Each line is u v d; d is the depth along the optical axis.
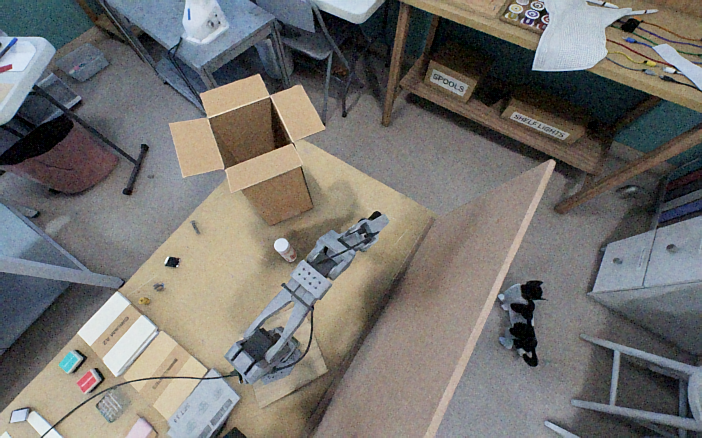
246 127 0.535
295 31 1.510
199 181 1.673
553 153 1.441
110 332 0.581
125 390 0.556
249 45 1.230
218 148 0.454
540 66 0.970
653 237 1.172
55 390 0.559
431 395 0.277
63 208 1.620
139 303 0.623
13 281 1.220
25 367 1.293
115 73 2.061
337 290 0.625
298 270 0.366
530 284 1.165
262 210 0.601
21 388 1.259
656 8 0.991
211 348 0.583
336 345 0.580
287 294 0.364
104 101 1.951
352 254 0.395
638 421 1.008
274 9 1.259
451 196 1.596
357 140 1.768
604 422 1.162
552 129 1.429
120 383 0.562
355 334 0.588
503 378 1.233
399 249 0.660
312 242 0.671
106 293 1.420
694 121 1.343
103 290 1.426
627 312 1.282
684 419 0.858
